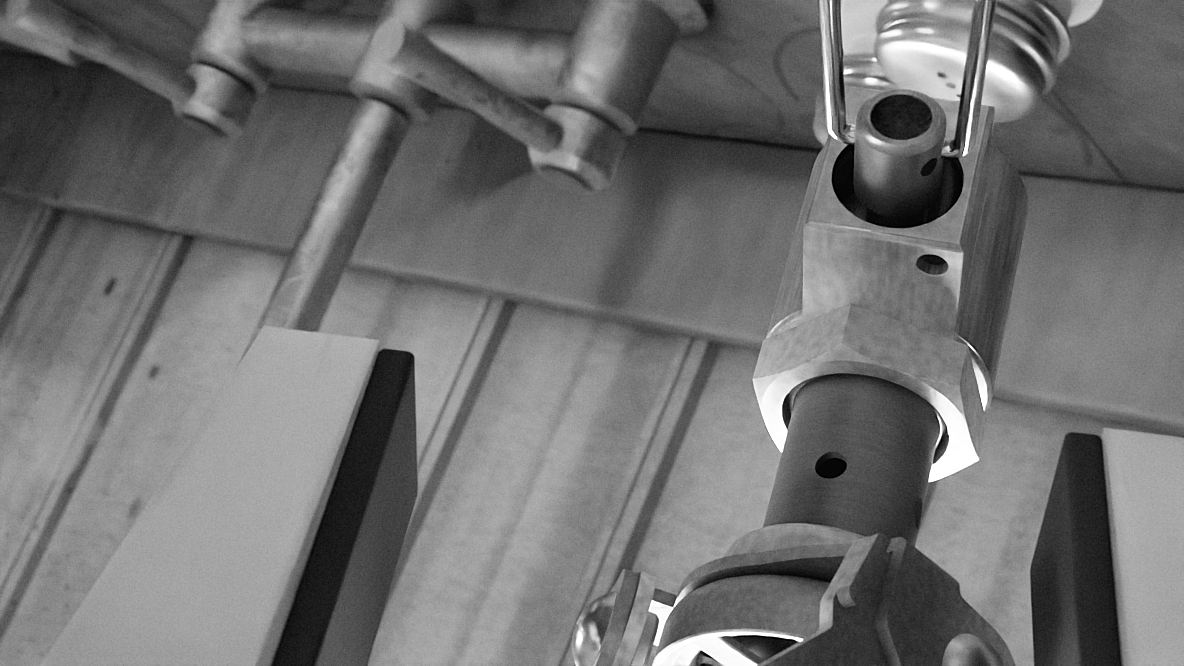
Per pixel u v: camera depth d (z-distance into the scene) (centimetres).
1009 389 70.9
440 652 83.7
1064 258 71.7
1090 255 71.1
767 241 79.8
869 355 12.8
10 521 103.7
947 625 11.3
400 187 93.7
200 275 103.2
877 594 11.1
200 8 95.4
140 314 103.9
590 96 68.8
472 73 65.1
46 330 108.8
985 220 13.6
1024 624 69.3
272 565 9.4
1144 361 68.3
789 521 12.5
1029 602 69.5
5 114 115.6
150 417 100.8
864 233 12.4
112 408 102.7
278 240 97.2
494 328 89.2
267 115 101.8
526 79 72.0
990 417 73.4
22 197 111.9
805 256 12.7
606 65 69.0
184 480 9.9
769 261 79.3
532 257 86.9
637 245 83.7
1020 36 39.9
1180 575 9.9
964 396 13.0
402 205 93.2
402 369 10.8
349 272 96.8
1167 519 10.2
